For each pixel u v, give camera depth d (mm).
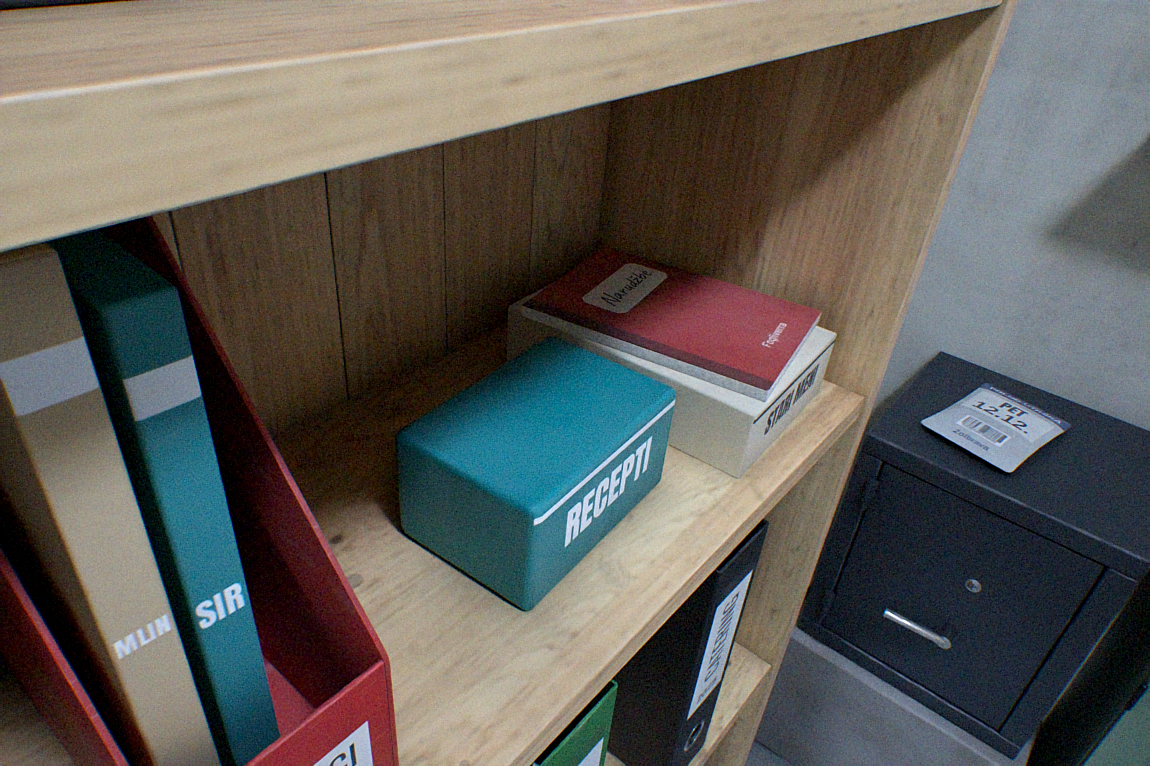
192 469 235
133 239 311
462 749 394
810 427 647
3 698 398
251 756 314
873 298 652
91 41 149
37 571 284
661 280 694
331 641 347
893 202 611
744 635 915
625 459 495
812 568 824
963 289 1498
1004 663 1311
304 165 161
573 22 207
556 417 489
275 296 538
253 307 528
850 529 1400
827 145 627
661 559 512
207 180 147
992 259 1444
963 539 1270
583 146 736
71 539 210
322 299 571
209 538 251
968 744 1395
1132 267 1309
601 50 220
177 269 298
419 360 680
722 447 581
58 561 232
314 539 313
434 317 672
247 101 146
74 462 201
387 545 504
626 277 693
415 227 612
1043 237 1376
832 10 323
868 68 584
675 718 699
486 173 649
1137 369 1363
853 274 655
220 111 143
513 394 507
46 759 374
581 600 479
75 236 227
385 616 458
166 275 304
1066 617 1210
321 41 164
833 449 736
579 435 476
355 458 572
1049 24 1251
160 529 242
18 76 126
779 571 840
